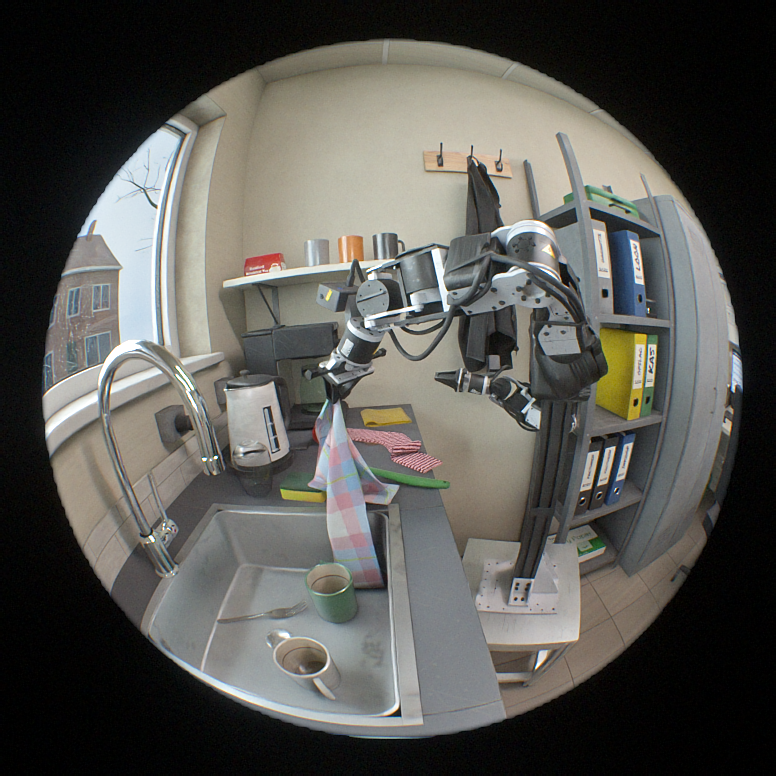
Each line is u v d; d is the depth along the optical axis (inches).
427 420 48.89
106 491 13.59
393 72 32.73
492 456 50.99
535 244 10.33
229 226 35.76
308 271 33.92
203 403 11.04
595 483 39.08
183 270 30.54
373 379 46.98
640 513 41.30
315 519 21.58
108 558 10.28
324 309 44.17
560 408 22.78
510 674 24.80
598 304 31.31
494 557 35.59
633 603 31.22
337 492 20.52
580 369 15.69
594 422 37.58
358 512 20.47
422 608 12.99
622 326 45.82
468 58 25.47
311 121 35.87
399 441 33.30
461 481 51.88
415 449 29.90
